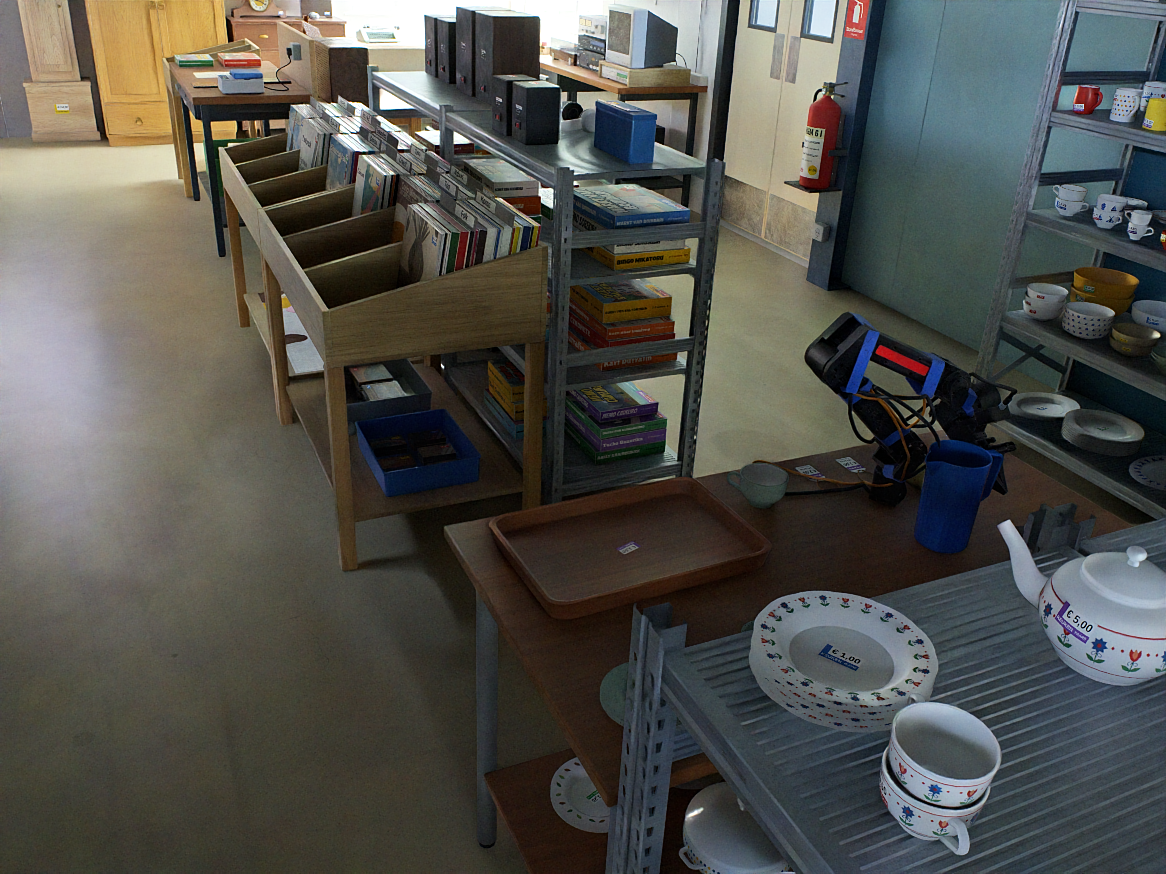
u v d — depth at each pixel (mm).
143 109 7881
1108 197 3396
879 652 1018
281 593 2834
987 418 1784
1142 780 926
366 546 3064
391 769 2268
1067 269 4234
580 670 1457
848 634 1042
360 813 2152
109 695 2438
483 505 3308
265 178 4073
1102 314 3546
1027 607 1165
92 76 8140
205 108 5180
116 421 3729
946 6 4608
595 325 3165
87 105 7992
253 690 2477
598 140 3061
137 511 3183
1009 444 1884
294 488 3353
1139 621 996
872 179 5234
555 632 1532
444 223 2730
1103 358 3360
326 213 3515
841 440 3849
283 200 3801
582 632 1535
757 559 1690
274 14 8280
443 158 3617
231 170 3967
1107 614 1006
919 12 4763
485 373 3945
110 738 2313
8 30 7773
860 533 1825
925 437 2189
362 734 2361
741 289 5423
